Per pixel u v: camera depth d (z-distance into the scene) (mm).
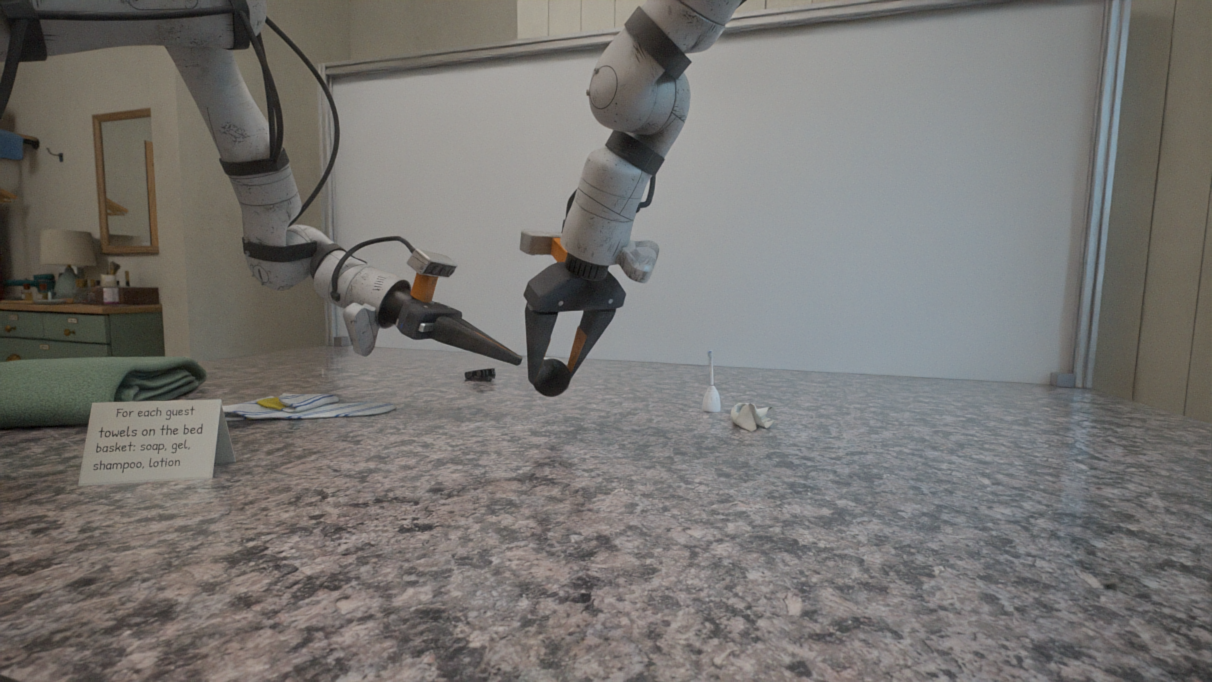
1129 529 426
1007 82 1091
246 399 843
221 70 620
